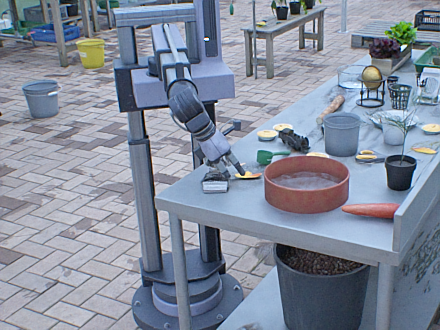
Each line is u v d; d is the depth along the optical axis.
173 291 2.652
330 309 2.105
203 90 2.275
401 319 2.290
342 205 1.758
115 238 3.356
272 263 3.095
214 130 1.638
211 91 2.284
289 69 6.288
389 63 2.831
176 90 1.639
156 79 2.234
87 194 3.844
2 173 4.155
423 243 2.759
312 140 2.203
